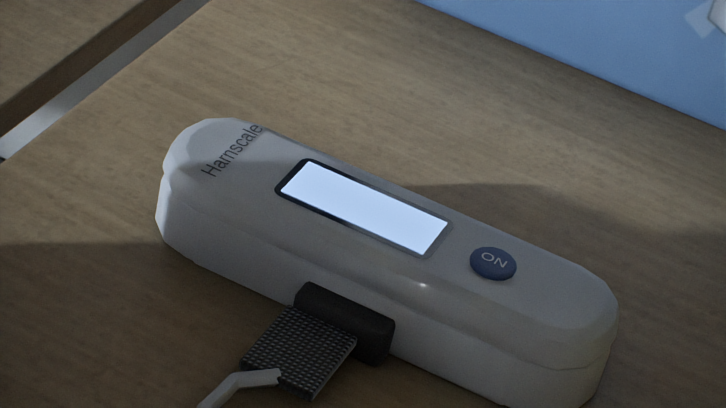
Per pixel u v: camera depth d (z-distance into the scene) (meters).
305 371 0.470
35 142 0.534
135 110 0.554
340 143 0.561
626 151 0.586
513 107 0.593
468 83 0.599
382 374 0.486
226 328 0.488
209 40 0.590
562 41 0.615
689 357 0.514
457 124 0.580
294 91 0.577
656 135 0.596
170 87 0.567
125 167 0.533
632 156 0.584
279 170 0.501
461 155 0.568
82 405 0.457
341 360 0.477
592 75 0.616
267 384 0.466
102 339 0.476
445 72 0.601
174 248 0.508
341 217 0.489
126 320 0.483
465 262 0.485
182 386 0.469
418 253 0.484
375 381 0.483
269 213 0.488
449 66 0.605
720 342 0.522
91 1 0.595
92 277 0.494
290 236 0.487
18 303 0.481
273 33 0.600
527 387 0.479
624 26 0.602
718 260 0.551
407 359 0.490
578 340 0.472
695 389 0.504
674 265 0.545
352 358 0.488
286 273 0.493
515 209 0.552
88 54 0.580
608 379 0.501
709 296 0.537
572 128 0.590
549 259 0.493
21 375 0.461
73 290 0.489
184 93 0.566
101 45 0.586
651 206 0.566
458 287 0.477
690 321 0.526
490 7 0.620
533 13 0.614
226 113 0.562
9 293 0.483
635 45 0.604
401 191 0.504
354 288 0.486
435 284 0.477
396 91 0.588
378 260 0.481
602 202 0.563
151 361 0.473
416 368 0.490
